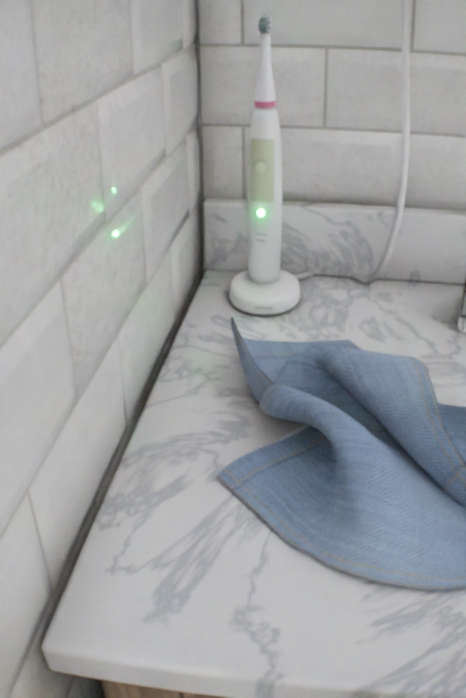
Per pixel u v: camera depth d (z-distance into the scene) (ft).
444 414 1.487
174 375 1.726
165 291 1.826
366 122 2.021
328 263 2.195
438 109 1.964
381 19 1.858
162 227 1.747
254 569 1.183
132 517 1.296
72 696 1.262
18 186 0.927
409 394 1.342
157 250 1.716
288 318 1.979
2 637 0.942
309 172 2.124
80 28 1.081
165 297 1.831
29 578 1.039
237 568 1.186
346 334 1.896
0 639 0.935
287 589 1.143
